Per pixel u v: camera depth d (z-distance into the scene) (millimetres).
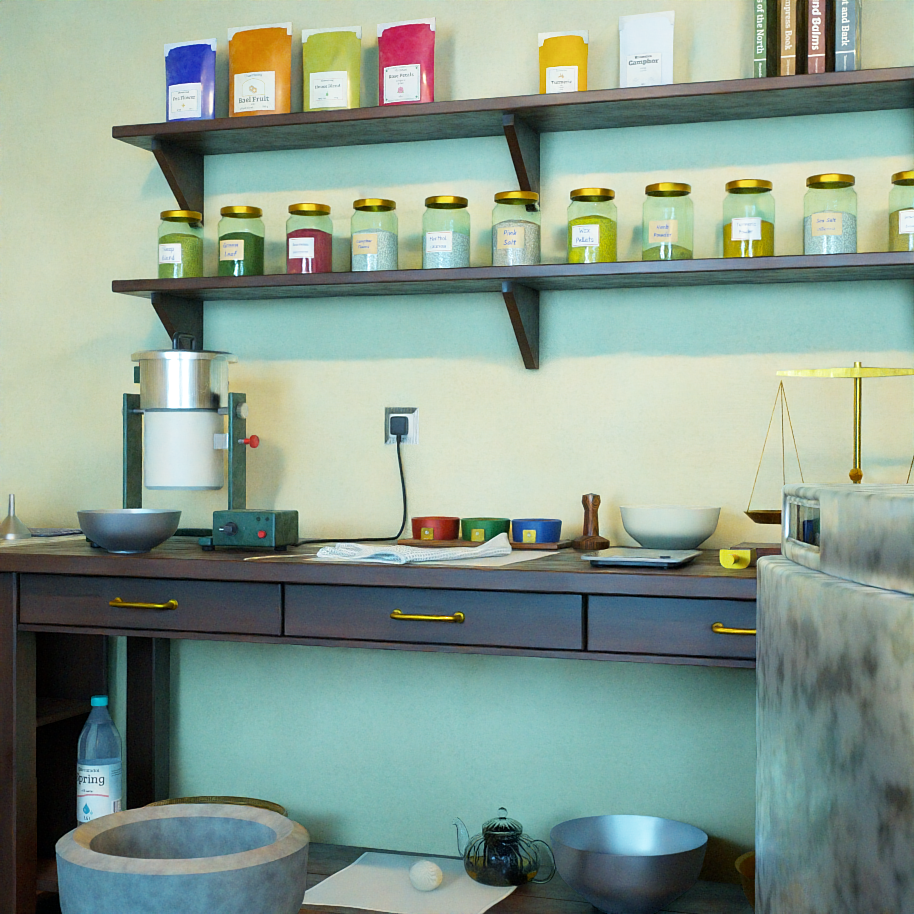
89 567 2658
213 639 2620
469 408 3100
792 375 2666
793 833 1625
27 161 3445
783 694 1673
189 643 3316
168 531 2734
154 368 2881
